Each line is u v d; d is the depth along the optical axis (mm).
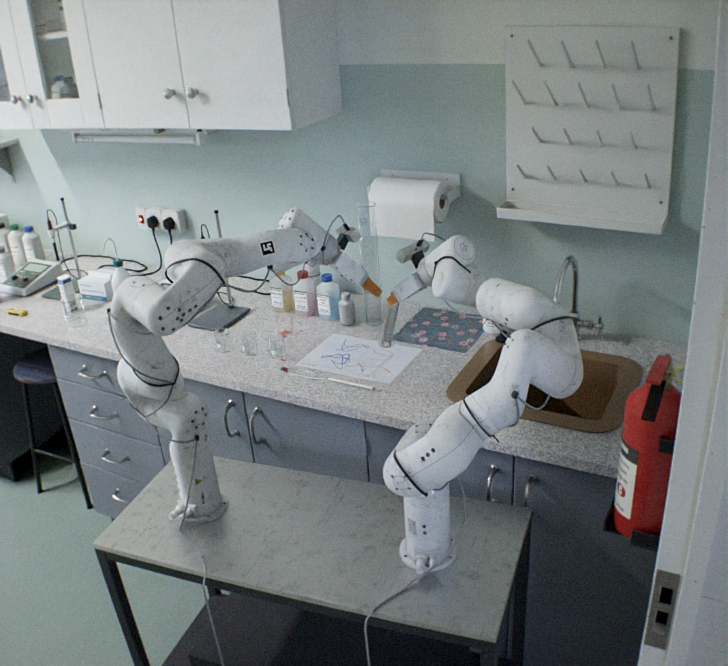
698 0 1703
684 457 963
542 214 2037
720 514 971
